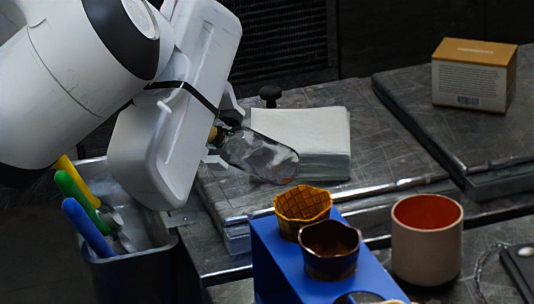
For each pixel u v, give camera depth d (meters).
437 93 1.646
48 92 0.889
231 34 1.120
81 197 1.570
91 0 0.887
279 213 1.278
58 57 0.883
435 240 1.294
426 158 1.530
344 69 3.338
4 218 3.336
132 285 1.498
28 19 0.906
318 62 3.376
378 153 1.557
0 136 0.898
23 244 3.202
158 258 1.488
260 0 3.259
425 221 1.374
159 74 1.015
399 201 1.352
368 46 3.322
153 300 1.515
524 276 1.300
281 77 3.312
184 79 1.050
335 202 1.478
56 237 3.215
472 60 1.599
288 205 1.289
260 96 1.704
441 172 1.495
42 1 0.902
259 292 1.346
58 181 1.553
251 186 1.521
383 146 1.572
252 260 1.326
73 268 3.070
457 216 1.336
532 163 1.494
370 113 1.660
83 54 0.877
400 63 3.363
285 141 1.530
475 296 1.304
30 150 0.909
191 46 1.078
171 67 1.068
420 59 3.370
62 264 3.093
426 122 1.617
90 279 1.526
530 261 1.324
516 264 1.323
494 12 3.353
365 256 1.217
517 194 1.481
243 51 3.261
